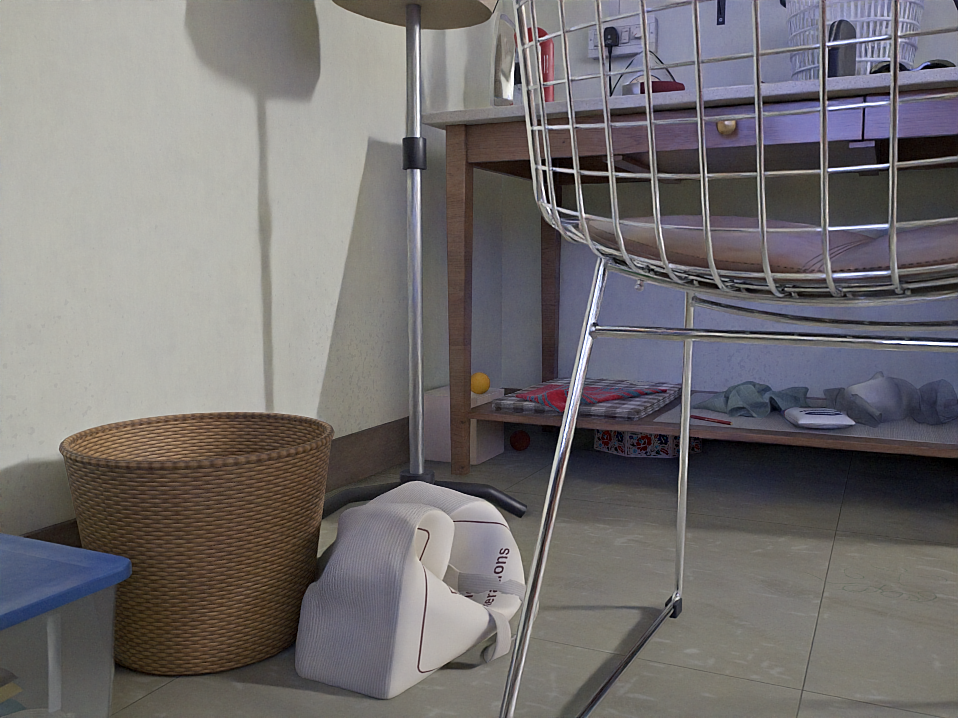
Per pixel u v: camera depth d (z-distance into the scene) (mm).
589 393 1904
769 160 1765
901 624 1068
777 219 2108
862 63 1725
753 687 907
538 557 656
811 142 1492
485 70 2278
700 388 2225
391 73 1859
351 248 1750
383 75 1830
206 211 1377
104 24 1186
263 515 923
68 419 1161
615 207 596
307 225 1616
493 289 2384
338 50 1681
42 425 1126
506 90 1841
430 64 2011
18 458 1097
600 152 1650
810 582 1210
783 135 1509
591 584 1203
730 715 851
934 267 508
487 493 1490
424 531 1008
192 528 890
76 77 1149
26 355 1100
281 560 954
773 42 2074
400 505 985
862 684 914
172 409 1330
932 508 1583
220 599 917
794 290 575
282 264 1555
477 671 943
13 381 1086
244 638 941
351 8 1415
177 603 907
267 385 1532
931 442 1508
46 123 1112
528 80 657
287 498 943
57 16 1120
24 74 1081
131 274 1247
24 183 1087
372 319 1833
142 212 1260
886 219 2006
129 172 1236
